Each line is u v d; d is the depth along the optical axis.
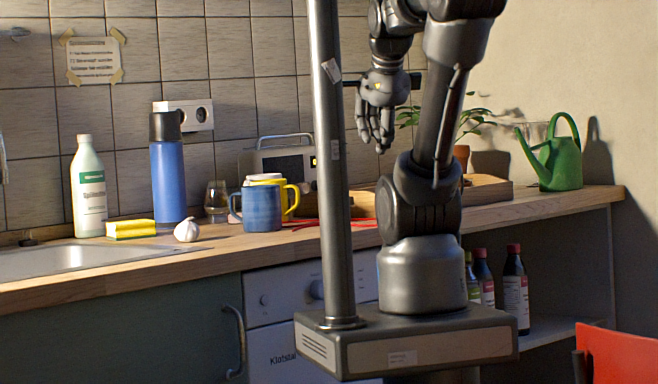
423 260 2.336
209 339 2.558
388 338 2.239
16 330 2.252
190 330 2.524
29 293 2.240
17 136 2.964
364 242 2.831
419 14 2.297
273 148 3.411
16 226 2.964
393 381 2.358
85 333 2.352
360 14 3.760
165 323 2.481
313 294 2.744
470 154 3.898
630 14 3.504
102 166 3.020
